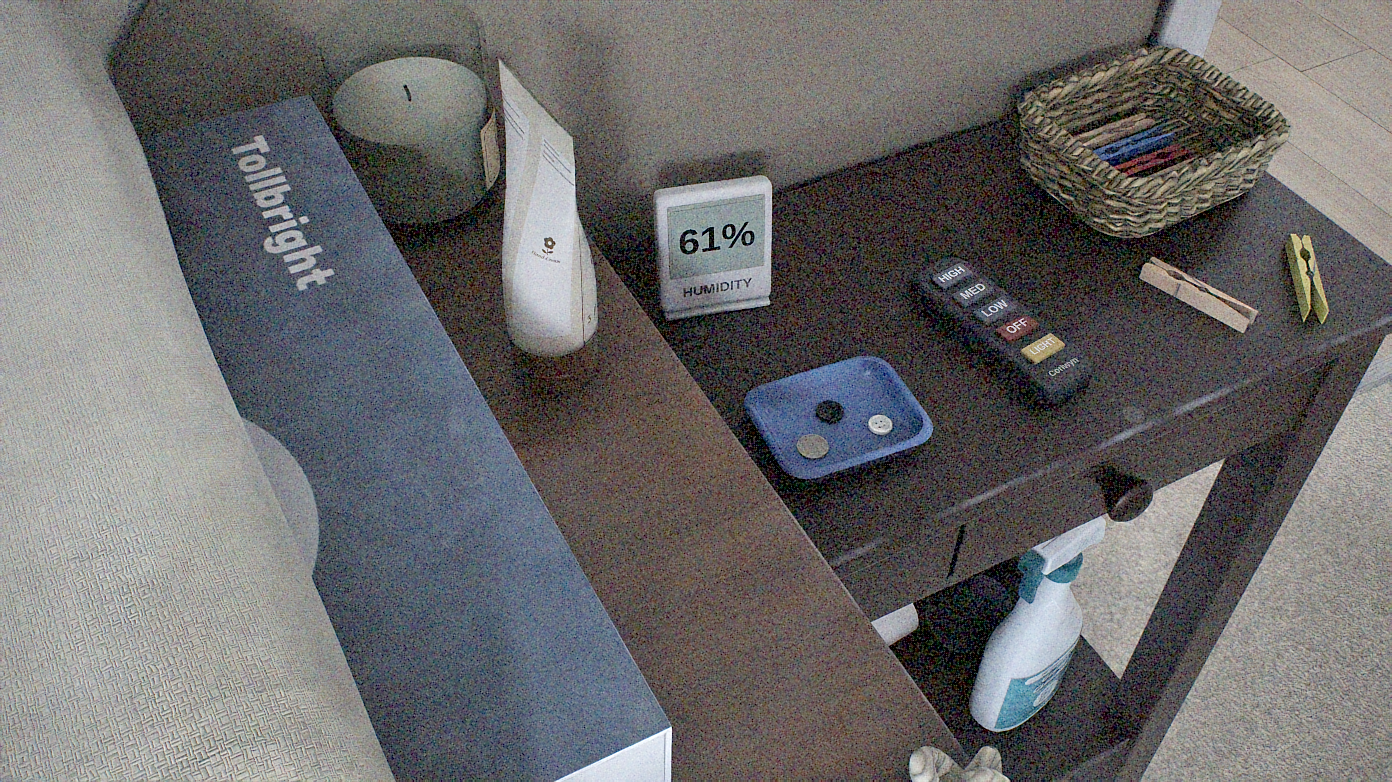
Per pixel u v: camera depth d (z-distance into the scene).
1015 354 0.787
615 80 0.808
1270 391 0.870
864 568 0.759
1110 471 0.820
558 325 0.559
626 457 0.564
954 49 0.935
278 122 0.538
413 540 0.394
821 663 0.496
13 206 0.371
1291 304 0.848
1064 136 0.881
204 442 0.313
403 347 0.450
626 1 0.774
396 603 0.379
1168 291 0.852
